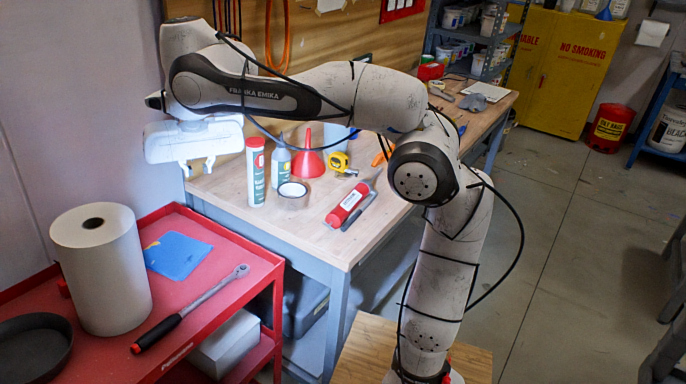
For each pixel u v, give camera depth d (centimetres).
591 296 258.4
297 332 187.1
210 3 139.3
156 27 133.6
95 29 118.7
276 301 136.8
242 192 156.8
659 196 363.7
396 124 72.3
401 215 158.4
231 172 167.3
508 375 209.0
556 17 399.4
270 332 152.6
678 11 388.8
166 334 109.2
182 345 103.9
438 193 70.1
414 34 277.8
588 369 215.6
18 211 118.8
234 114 93.7
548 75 423.3
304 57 190.5
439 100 249.9
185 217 150.3
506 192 348.6
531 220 318.9
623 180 381.7
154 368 98.3
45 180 121.9
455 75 291.0
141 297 109.8
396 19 247.2
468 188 74.6
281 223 143.8
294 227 142.6
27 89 110.0
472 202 74.9
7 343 104.4
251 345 148.2
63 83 116.7
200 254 134.6
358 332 126.0
